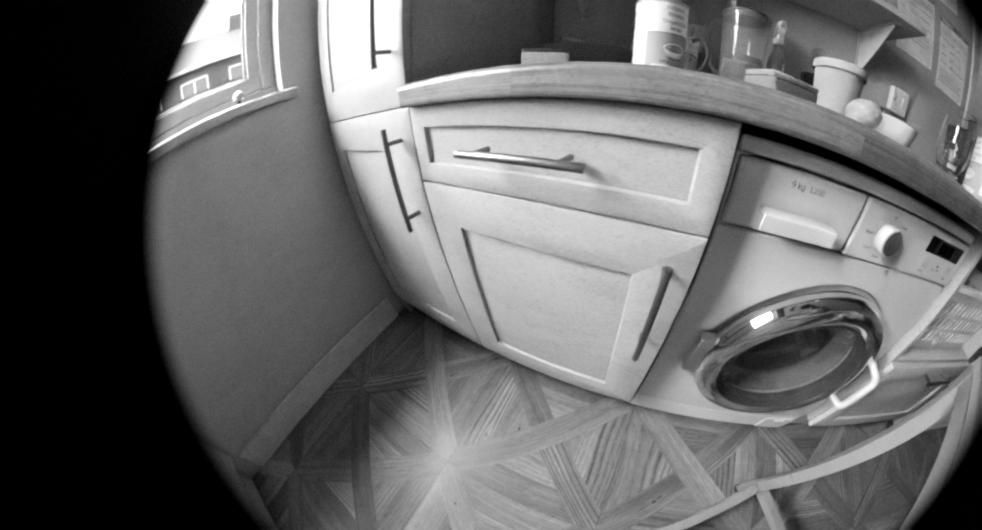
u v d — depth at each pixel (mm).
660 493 438
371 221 617
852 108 183
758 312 336
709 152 232
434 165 377
